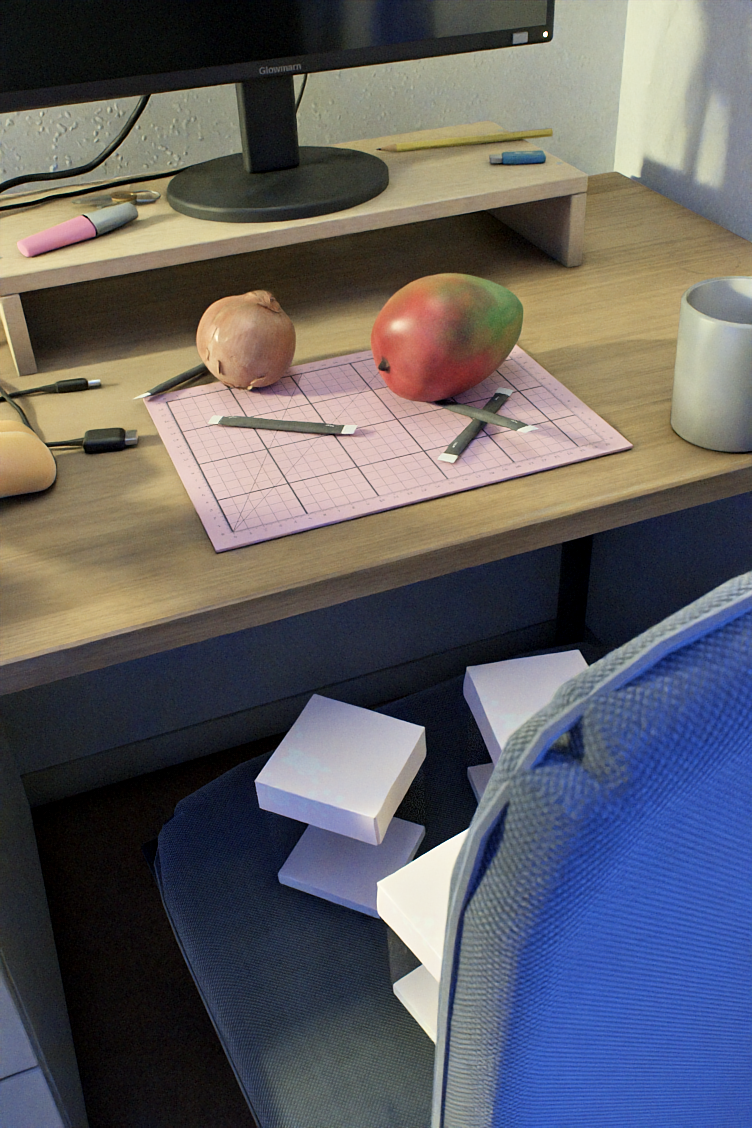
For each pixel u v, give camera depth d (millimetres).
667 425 805
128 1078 1199
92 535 721
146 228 931
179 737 1538
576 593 1509
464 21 939
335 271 1060
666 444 784
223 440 807
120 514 740
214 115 1109
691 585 1376
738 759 268
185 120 1102
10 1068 855
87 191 1009
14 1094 874
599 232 1115
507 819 269
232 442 804
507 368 880
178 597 666
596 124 1269
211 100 1100
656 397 839
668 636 262
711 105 1117
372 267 1065
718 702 260
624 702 259
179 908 788
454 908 289
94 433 806
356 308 990
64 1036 1102
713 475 753
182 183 984
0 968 794
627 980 317
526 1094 333
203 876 798
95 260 879
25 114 1046
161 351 936
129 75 871
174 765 1563
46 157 1073
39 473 747
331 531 714
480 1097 336
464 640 1652
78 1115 1037
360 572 685
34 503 755
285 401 850
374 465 771
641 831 265
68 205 985
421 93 1174
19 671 632
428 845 810
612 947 298
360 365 894
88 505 750
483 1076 327
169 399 860
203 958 753
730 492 768
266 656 1526
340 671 1593
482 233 1125
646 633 275
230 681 1527
